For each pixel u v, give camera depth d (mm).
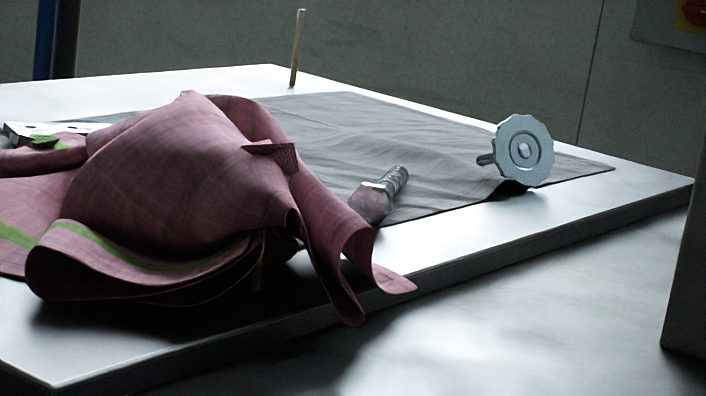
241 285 466
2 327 398
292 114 759
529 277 564
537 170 667
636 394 451
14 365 373
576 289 557
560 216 623
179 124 462
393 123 775
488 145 753
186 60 2691
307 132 716
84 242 432
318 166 647
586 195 672
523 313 517
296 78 878
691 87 2079
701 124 2077
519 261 582
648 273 595
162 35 2721
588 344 493
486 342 480
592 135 2188
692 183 737
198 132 456
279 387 414
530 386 445
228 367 424
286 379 421
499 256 563
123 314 423
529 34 2232
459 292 531
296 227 477
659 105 2114
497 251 560
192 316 430
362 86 2445
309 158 660
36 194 497
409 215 584
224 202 430
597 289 561
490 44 2278
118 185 457
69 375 372
